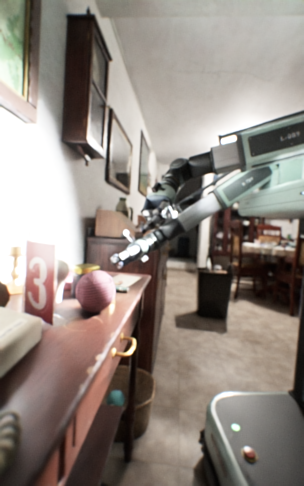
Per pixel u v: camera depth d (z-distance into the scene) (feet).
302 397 3.160
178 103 8.464
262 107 8.377
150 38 5.611
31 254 1.538
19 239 2.650
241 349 6.300
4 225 2.407
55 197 3.351
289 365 5.675
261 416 2.917
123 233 2.664
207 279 8.323
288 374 5.307
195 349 6.149
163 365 5.350
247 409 3.018
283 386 4.877
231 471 2.254
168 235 2.941
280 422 2.843
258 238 13.724
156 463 3.128
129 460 3.121
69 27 3.331
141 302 2.990
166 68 6.636
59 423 0.765
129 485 2.844
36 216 2.936
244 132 2.227
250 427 2.743
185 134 11.222
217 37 5.459
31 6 2.455
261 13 4.256
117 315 1.697
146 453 3.257
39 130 2.879
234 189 2.879
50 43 2.984
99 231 4.487
